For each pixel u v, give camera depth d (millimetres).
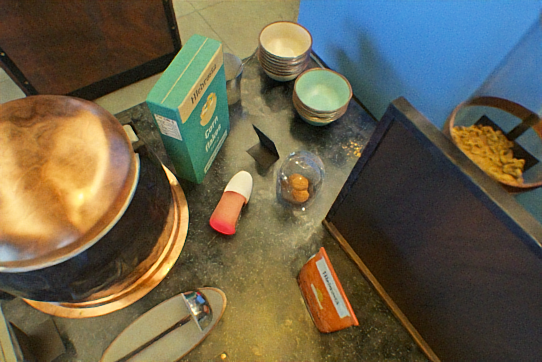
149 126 877
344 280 711
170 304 667
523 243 340
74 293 502
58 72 1759
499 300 417
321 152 861
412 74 869
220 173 820
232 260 722
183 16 2443
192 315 657
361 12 927
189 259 719
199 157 727
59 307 659
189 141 647
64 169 469
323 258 550
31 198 448
